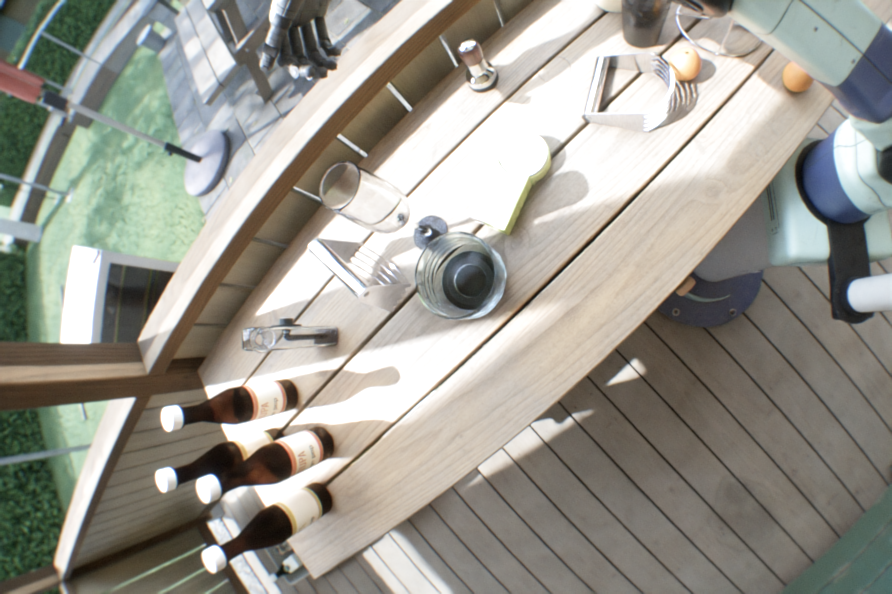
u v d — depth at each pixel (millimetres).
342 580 1320
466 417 464
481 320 482
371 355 515
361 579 1299
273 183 486
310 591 1349
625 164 467
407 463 473
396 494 469
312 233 583
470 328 484
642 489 1109
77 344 420
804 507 931
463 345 482
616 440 1166
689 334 1166
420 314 506
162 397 636
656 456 1120
